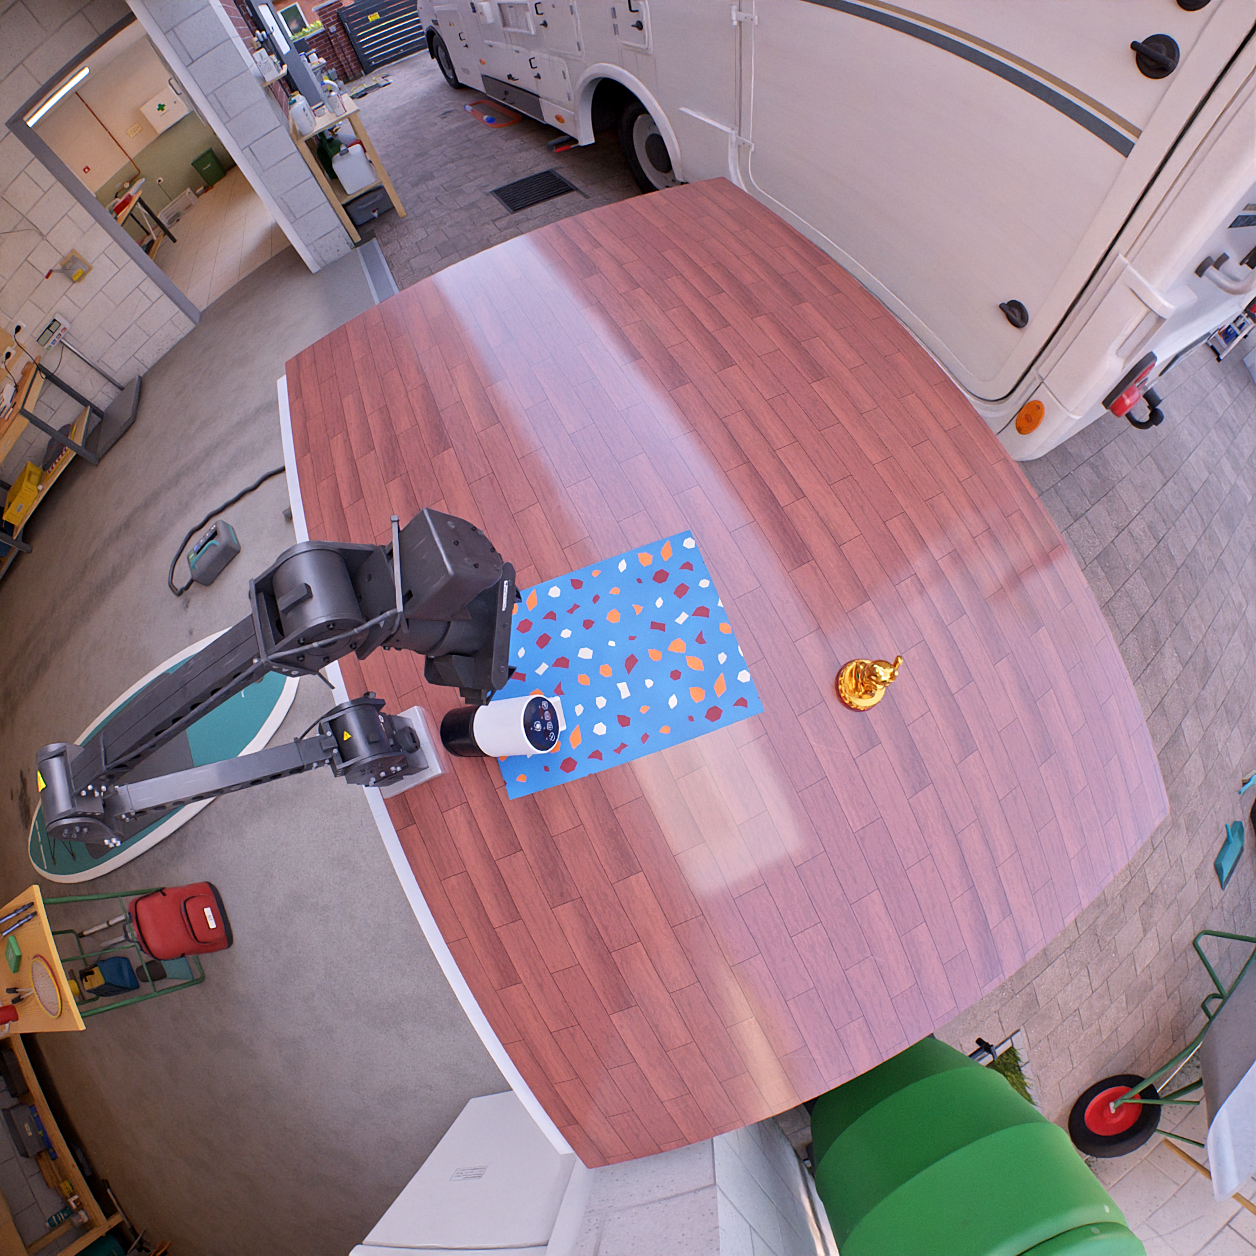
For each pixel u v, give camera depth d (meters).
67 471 2.401
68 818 0.281
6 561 2.161
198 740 1.617
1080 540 1.415
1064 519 1.443
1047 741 0.657
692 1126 0.574
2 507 2.079
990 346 0.836
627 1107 0.598
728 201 1.044
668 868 0.701
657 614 0.793
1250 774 0.985
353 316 2.110
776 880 0.676
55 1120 1.087
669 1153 0.604
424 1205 0.606
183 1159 1.082
